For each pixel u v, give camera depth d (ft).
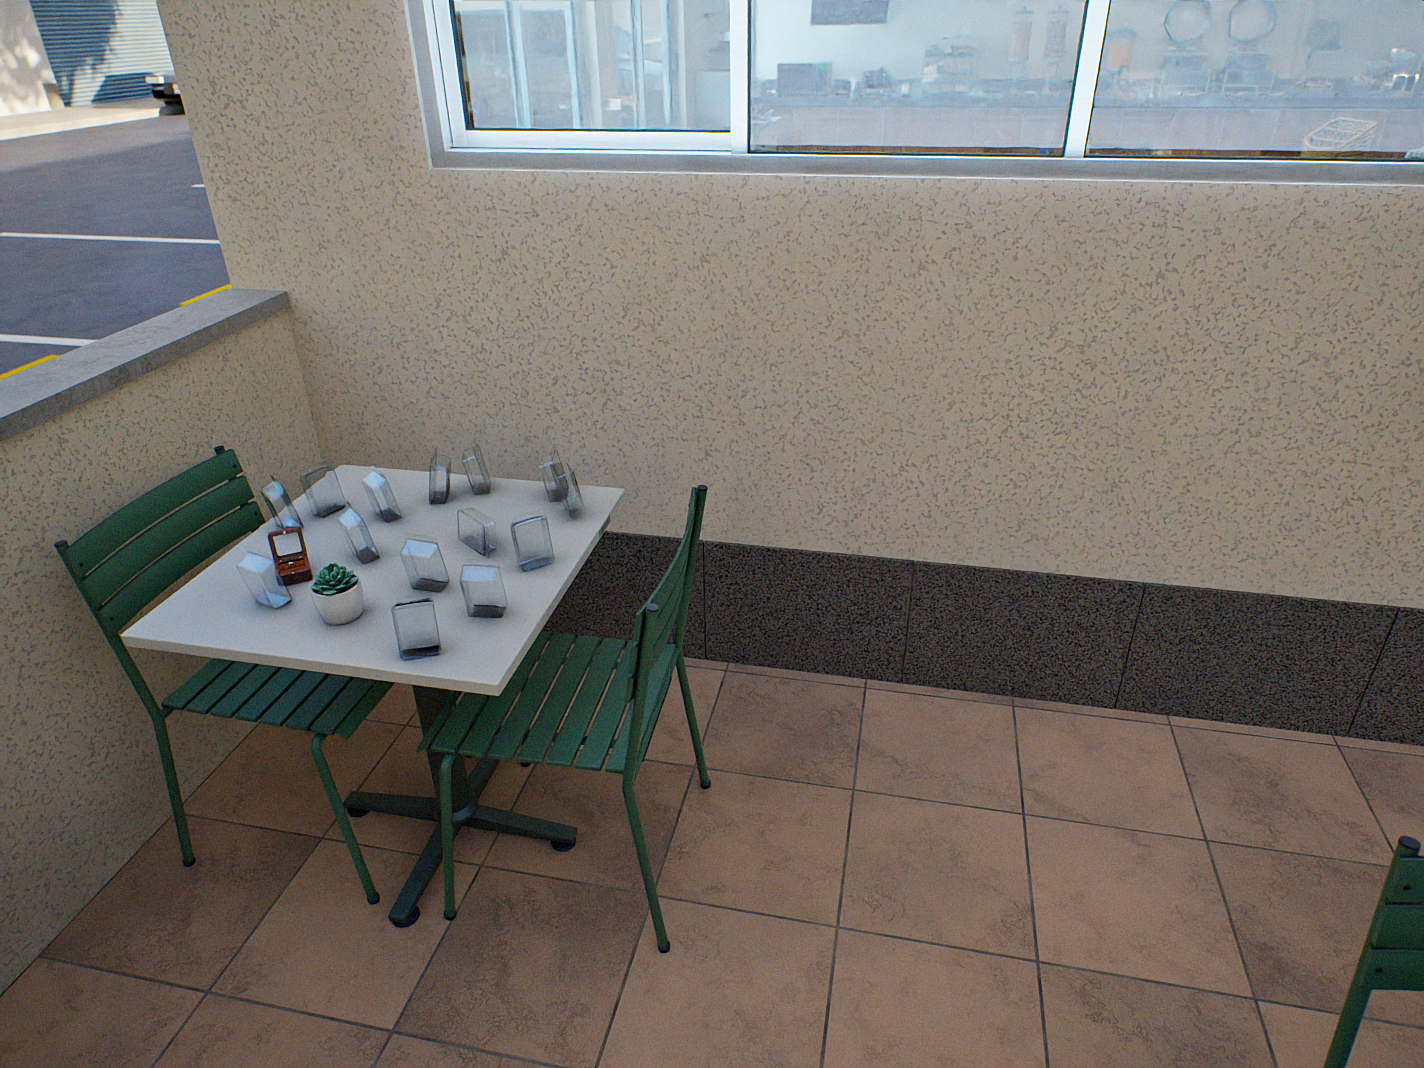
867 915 6.494
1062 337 6.914
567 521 6.393
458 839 7.148
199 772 7.681
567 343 7.794
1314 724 7.974
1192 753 7.826
